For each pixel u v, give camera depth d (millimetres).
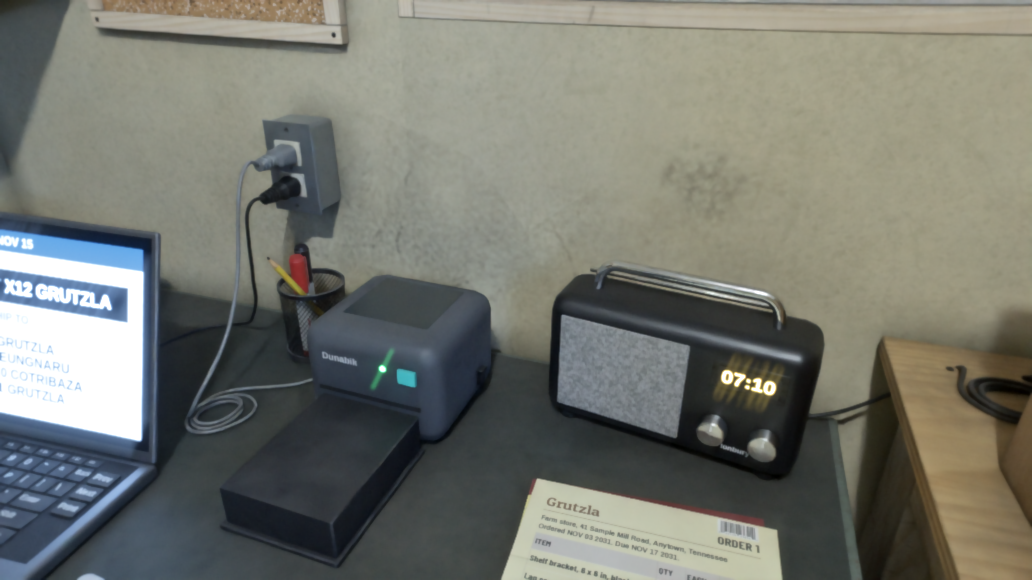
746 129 666
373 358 658
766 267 719
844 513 623
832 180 661
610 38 672
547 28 688
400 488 643
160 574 556
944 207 639
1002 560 441
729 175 691
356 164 835
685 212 722
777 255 710
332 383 694
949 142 616
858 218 668
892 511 677
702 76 659
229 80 845
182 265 1014
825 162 656
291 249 930
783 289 723
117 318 633
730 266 731
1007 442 547
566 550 562
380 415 671
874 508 739
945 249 654
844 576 559
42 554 554
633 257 765
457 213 817
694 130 683
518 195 779
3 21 924
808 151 656
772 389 600
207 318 940
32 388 671
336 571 557
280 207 837
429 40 735
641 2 700
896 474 682
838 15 601
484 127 757
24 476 632
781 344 595
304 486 581
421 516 611
